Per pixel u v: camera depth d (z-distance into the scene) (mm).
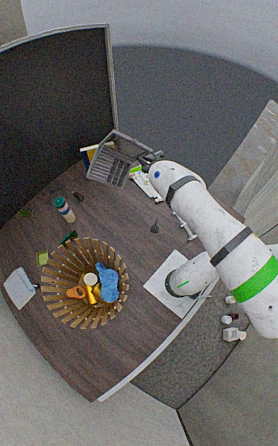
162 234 924
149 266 843
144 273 826
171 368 1159
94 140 1184
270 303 191
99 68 711
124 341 666
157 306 747
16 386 330
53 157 993
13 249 879
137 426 488
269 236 2239
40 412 279
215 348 1223
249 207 5002
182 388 1032
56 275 626
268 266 216
